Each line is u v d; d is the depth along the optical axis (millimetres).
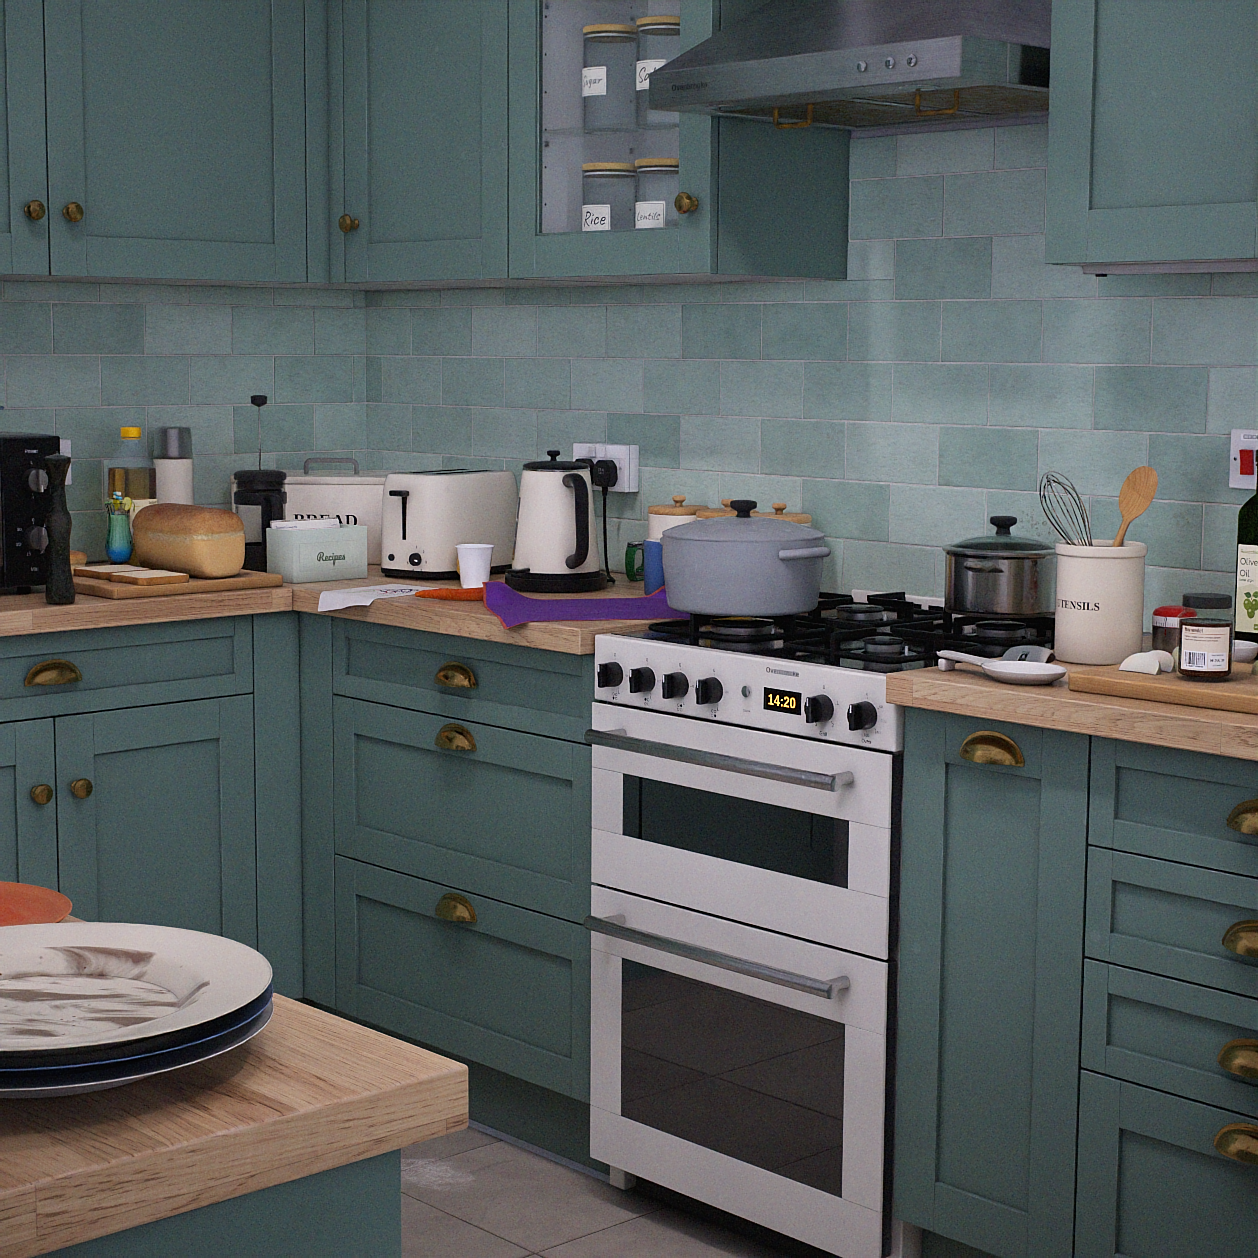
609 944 3431
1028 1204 2910
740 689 3189
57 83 3859
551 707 3529
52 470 3636
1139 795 2733
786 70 3172
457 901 3716
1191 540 3309
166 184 4031
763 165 3596
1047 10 3168
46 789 3659
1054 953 2837
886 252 3690
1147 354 3338
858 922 3051
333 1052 1358
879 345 3718
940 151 3592
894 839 3028
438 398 4588
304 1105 1263
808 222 3680
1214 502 3276
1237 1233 2680
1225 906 2657
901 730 2993
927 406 3653
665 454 4112
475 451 4514
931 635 3124
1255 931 2602
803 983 3052
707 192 3526
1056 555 3313
